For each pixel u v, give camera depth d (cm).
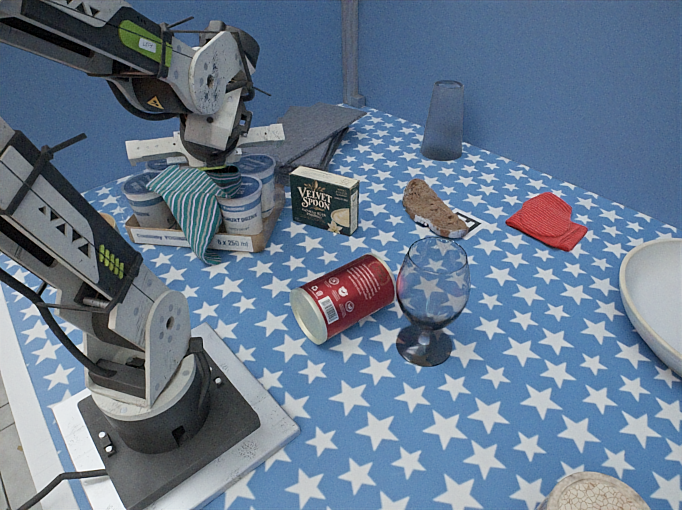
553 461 40.7
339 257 66.1
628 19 63.0
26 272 64.3
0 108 67.0
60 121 74.6
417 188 79.4
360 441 43.0
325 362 50.8
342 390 47.8
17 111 69.0
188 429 39.5
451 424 44.3
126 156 86.0
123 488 36.4
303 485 39.6
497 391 47.2
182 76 33.1
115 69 32.6
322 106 100.2
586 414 44.5
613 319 55.0
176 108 36.1
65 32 21.8
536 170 87.4
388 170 87.7
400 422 44.6
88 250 26.2
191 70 33.6
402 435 43.4
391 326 55.1
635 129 69.6
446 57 91.6
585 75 72.0
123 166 86.6
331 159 91.9
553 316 55.8
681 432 42.1
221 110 41.1
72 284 32.1
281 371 49.9
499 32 80.2
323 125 91.0
